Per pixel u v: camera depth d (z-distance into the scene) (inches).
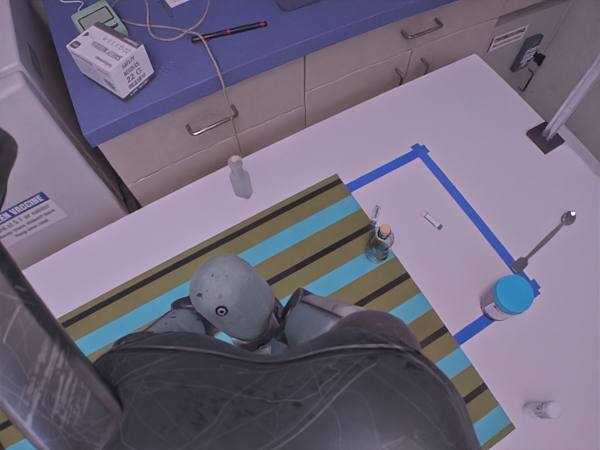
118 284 26.80
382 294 26.44
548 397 23.58
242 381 2.31
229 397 2.16
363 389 2.21
